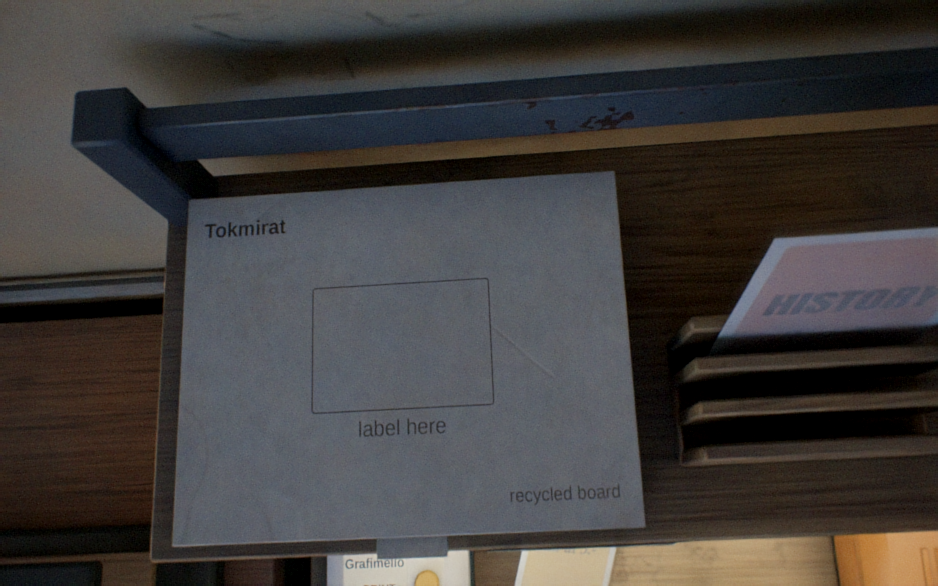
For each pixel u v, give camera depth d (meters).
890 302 0.362
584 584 0.753
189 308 0.430
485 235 0.426
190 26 0.406
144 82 0.458
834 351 0.384
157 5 0.388
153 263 0.794
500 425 0.402
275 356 0.420
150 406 0.847
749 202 0.477
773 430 0.433
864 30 0.436
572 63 0.457
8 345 0.876
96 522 0.822
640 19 0.417
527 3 0.399
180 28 0.408
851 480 0.435
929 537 0.672
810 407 0.378
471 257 0.424
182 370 0.422
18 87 0.457
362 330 0.419
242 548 0.452
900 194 0.471
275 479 0.405
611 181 0.428
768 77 0.377
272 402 0.414
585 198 0.427
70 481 0.835
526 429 0.401
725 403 0.382
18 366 0.869
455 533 0.391
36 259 0.767
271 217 0.438
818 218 0.471
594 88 0.382
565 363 0.407
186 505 0.405
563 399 0.403
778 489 0.437
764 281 0.337
